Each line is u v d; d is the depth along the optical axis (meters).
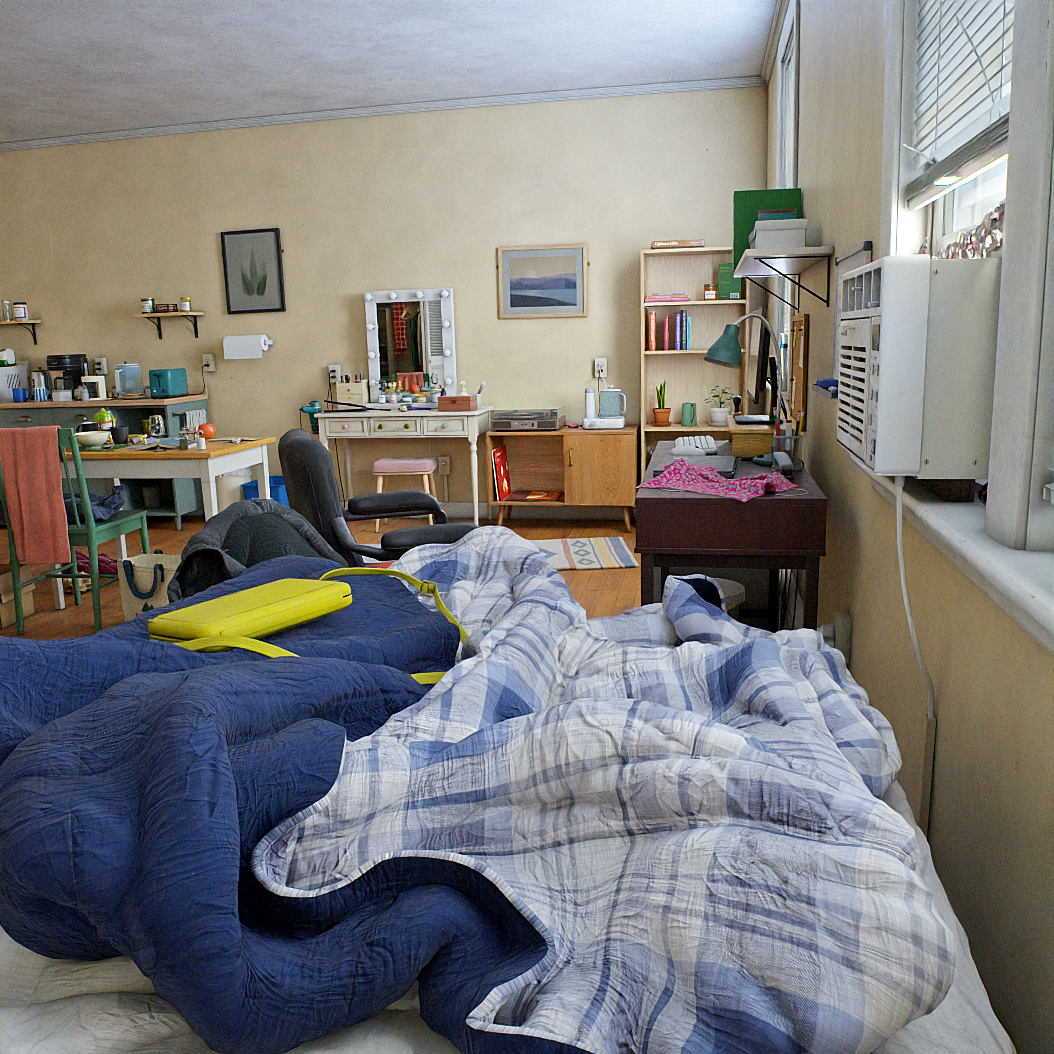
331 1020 0.620
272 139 5.855
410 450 6.098
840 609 2.442
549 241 5.653
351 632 1.295
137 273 6.219
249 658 1.066
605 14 4.135
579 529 5.659
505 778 0.811
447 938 0.654
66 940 0.678
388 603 1.404
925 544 1.520
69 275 6.320
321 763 0.753
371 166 5.769
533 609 1.145
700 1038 0.566
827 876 0.607
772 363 2.961
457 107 5.587
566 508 5.955
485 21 4.186
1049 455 1.014
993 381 1.279
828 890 0.598
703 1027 0.572
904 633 1.668
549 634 1.133
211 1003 0.599
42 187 6.227
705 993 0.582
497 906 0.679
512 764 0.814
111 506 3.949
